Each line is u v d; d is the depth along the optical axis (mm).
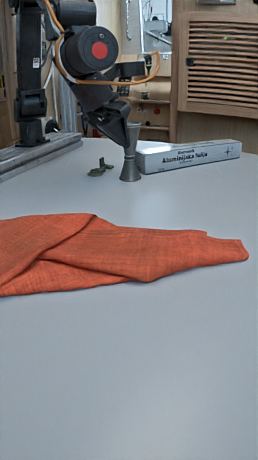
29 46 495
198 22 924
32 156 605
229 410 151
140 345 202
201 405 156
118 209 410
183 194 459
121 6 2341
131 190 476
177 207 415
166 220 379
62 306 238
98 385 171
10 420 143
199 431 140
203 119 1205
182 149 561
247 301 240
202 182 512
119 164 615
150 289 259
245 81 931
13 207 424
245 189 484
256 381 168
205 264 280
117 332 214
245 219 381
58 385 170
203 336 208
